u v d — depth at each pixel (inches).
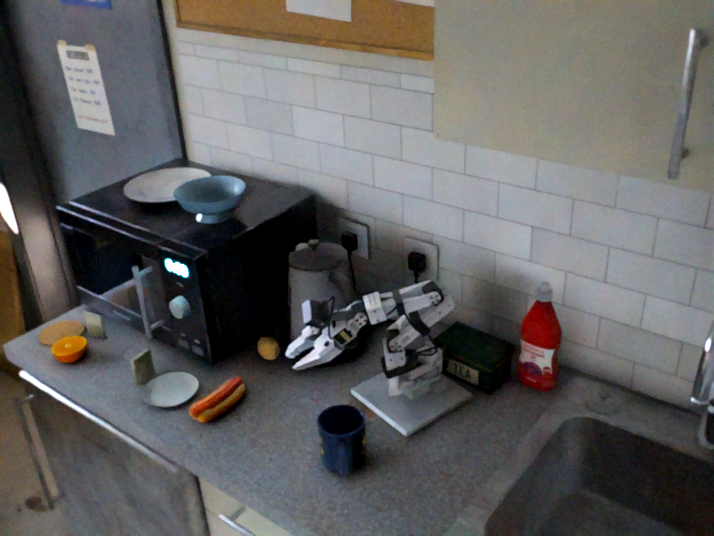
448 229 60.91
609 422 53.43
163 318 62.09
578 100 37.01
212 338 59.64
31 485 100.63
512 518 49.66
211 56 69.71
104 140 98.66
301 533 47.03
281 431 54.22
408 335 53.05
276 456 51.97
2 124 104.86
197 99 73.50
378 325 65.85
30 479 101.63
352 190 65.71
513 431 53.10
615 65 35.19
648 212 49.85
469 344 57.42
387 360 53.98
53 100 102.34
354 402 56.72
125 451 58.83
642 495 53.80
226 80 69.81
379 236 66.01
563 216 53.91
